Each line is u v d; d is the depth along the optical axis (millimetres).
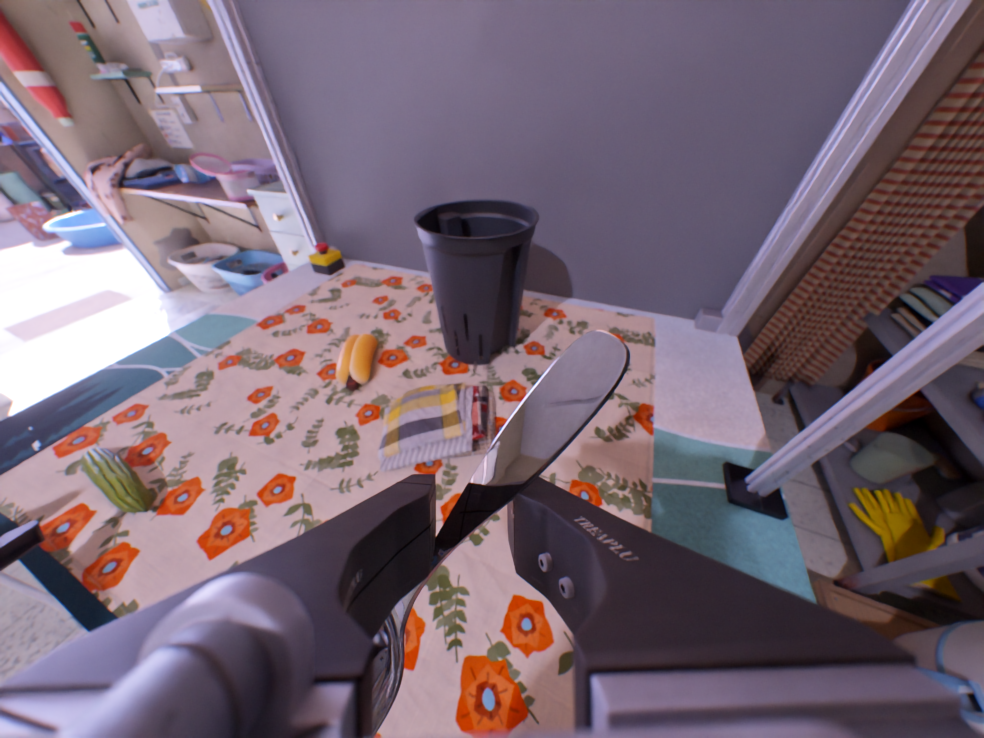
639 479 422
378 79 642
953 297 867
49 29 1692
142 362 646
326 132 764
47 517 408
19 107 1682
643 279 684
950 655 598
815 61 415
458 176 703
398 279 893
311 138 791
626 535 67
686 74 469
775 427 1336
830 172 453
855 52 399
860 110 403
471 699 275
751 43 427
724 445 458
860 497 955
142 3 1373
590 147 572
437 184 735
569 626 72
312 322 738
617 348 82
